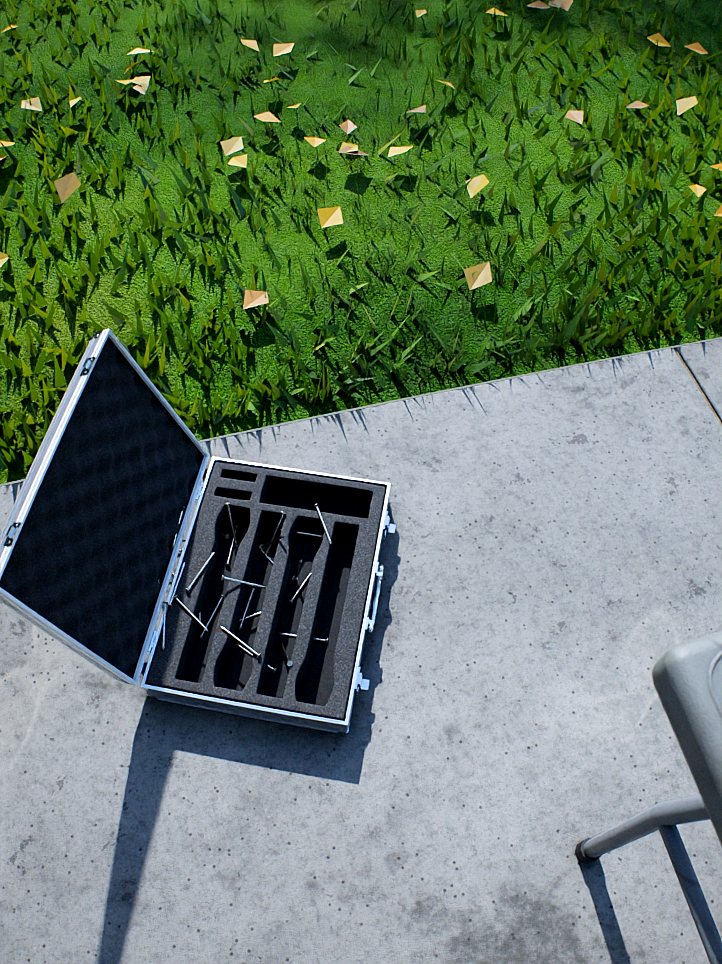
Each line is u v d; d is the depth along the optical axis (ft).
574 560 4.112
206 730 3.613
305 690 3.693
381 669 3.787
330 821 3.401
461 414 4.619
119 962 3.057
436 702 3.701
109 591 3.428
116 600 3.509
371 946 3.120
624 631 3.898
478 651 3.840
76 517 3.263
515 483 4.366
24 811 3.383
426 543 4.159
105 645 3.407
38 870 3.246
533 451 4.484
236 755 3.553
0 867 3.244
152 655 3.610
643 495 4.333
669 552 4.141
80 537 3.285
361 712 3.672
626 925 3.156
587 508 4.284
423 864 3.305
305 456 4.447
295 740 3.596
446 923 3.172
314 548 4.100
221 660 3.687
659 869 3.280
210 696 3.529
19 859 3.267
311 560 4.063
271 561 4.048
